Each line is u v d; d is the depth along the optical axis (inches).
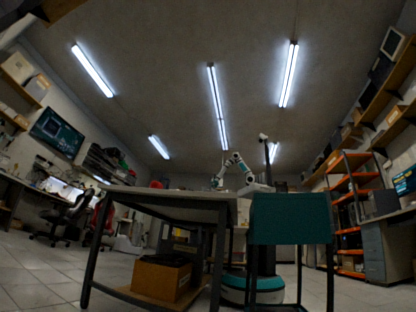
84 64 90.38
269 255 52.01
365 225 57.36
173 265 31.92
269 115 123.47
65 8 40.35
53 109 100.63
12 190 69.29
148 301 26.33
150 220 202.17
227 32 73.17
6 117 63.38
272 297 39.56
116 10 63.66
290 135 141.28
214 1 59.97
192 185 236.76
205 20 68.70
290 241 25.36
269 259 51.31
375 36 53.43
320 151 156.53
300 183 204.53
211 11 64.39
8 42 53.82
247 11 62.20
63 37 73.58
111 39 78.49
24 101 77.34
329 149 127.35
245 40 75.69
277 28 66.79
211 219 61.01
